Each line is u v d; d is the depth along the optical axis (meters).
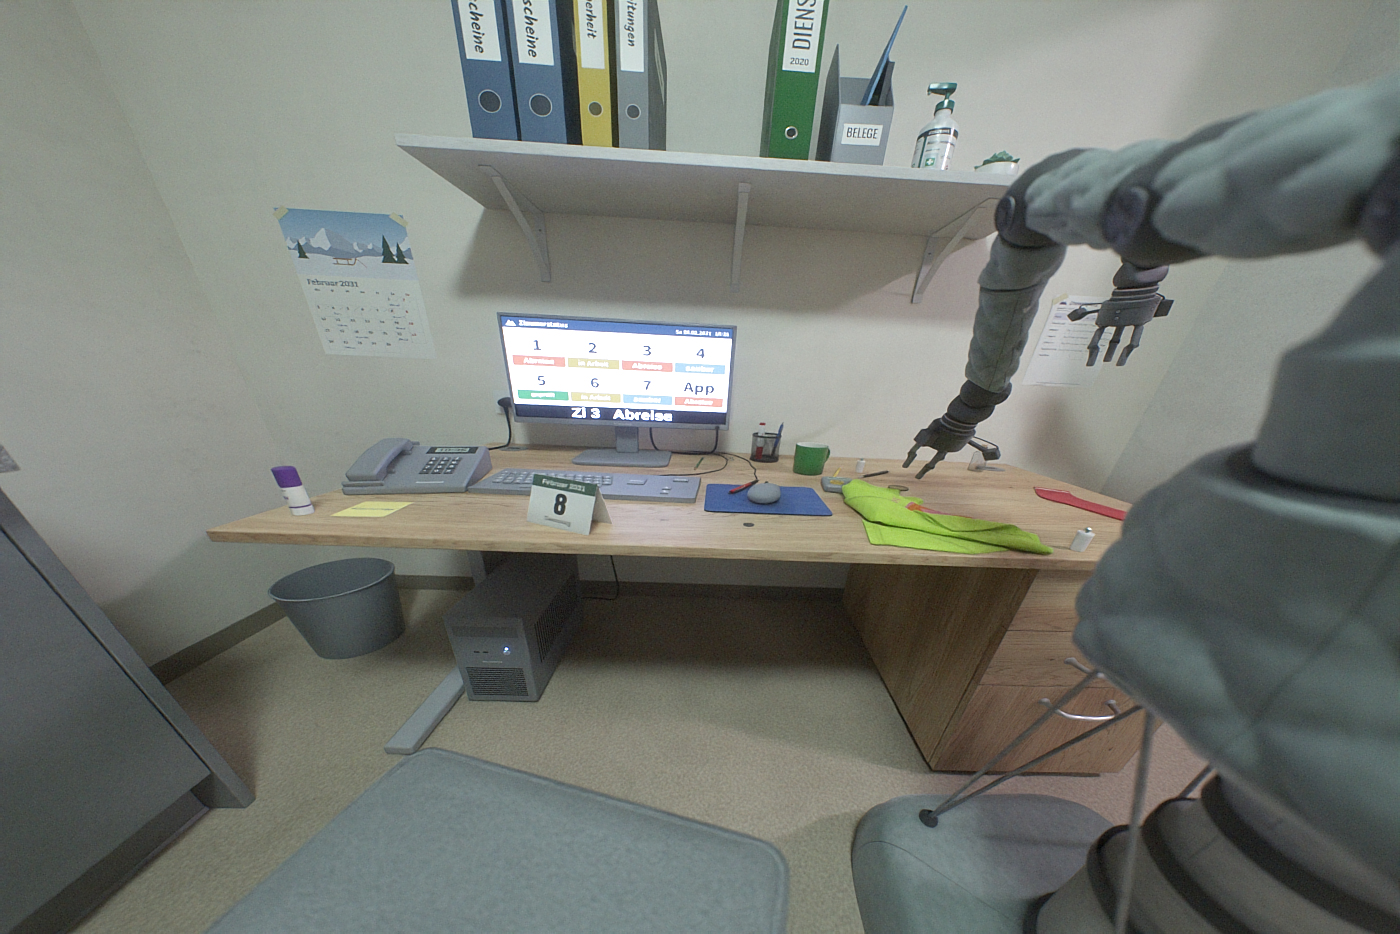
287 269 1.040
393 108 0.901
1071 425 1.258
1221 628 0.264
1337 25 0.861
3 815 0.493
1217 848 0.352
